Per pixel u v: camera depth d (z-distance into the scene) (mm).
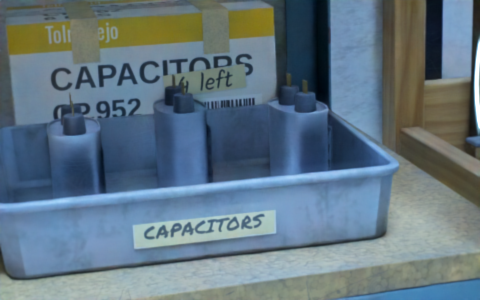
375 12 1081
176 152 686
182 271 630
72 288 611
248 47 864
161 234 633
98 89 845
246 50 864
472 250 646
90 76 840
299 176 639
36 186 795
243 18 856
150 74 851
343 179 646
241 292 610
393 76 1046
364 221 663
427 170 1002
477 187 901
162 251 638
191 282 613
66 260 625
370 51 1091
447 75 1121
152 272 630
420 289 641
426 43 1093
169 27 844
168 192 622
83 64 837
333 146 780
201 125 687
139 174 812
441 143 998
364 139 716
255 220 644
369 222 664
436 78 1106
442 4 1086
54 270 626
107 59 840
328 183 648
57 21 824
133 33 839
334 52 1081
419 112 1061
